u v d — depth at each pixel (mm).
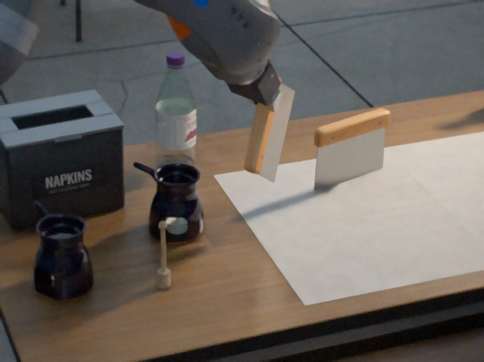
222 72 1771
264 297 1878
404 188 2166
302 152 2270
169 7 1576
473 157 2268
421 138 2328
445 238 2031
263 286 1902
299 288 1899
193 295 1878
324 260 1966
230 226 2047
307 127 2354
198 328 1808
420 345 3021
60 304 1850
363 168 2198
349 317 1847
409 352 2997
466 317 3064
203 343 1778
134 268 1936
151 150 2262
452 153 2279
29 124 2087
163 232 1849
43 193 2000
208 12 1591
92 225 2039
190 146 2158
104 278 1910
